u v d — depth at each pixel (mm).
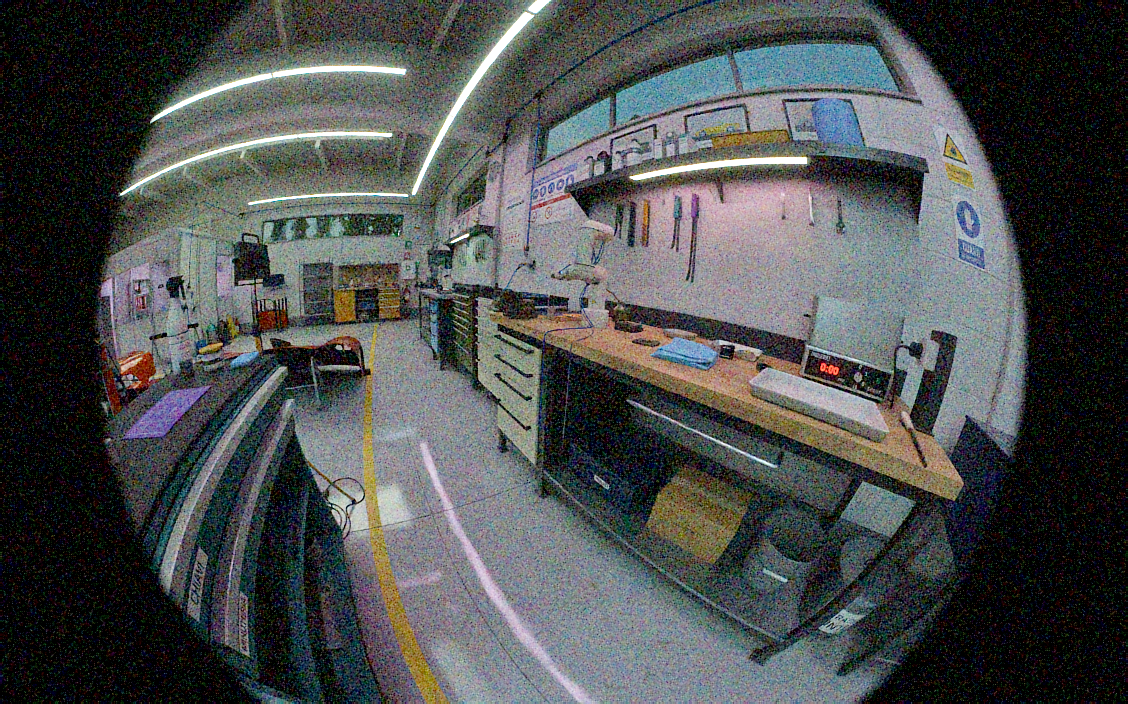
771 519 613
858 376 437
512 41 1799
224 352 1062
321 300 5012
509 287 2896
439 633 471
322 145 3121
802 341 773
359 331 4590
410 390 2345
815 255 684
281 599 157
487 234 2905
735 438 1117
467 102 2231
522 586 742
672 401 653
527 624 578
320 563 464
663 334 1170
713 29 629
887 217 373
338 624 286
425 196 6139
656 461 1157
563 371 1210
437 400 2227
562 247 2086
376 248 5730
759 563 499
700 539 693
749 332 965
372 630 379
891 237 382
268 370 420
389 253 5997
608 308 1631
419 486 1197
